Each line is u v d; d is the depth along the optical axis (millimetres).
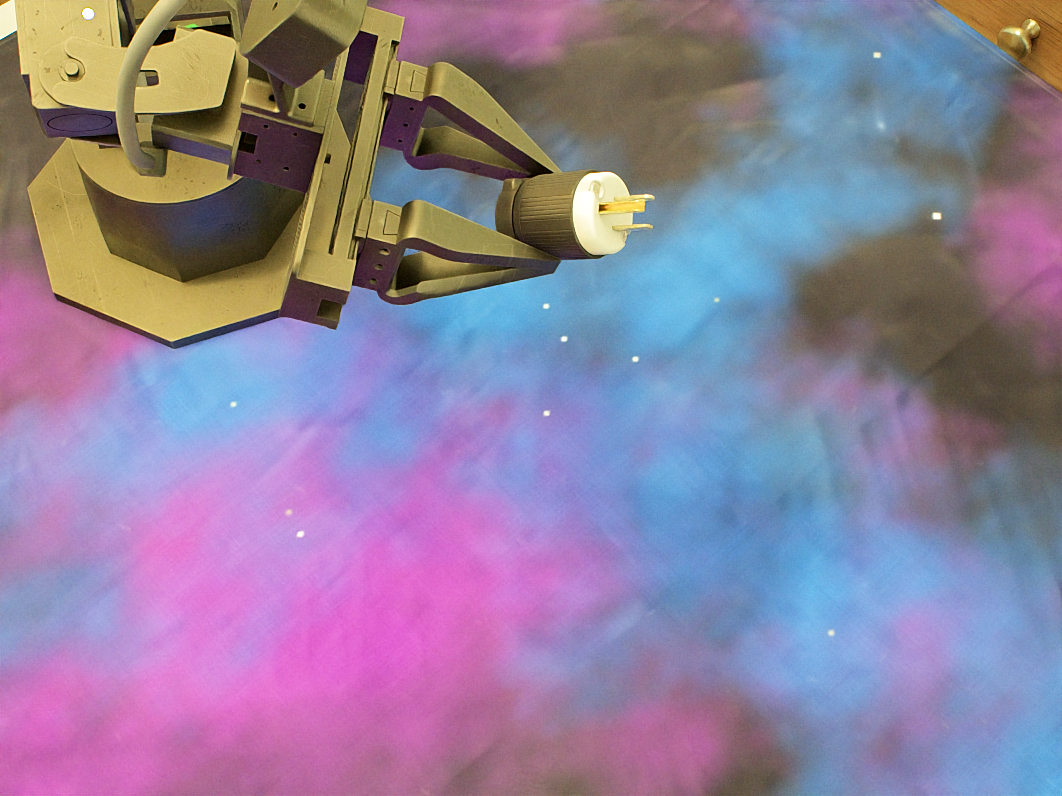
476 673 765
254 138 597
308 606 783
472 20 996
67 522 807
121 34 647
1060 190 925
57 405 844
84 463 825
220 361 859
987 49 984
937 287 887
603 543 802
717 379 854
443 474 823
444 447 831
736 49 983
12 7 1004
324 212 902
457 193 922
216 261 870
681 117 954
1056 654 771
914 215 915
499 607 783
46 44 574
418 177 928
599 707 756
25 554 797
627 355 862
